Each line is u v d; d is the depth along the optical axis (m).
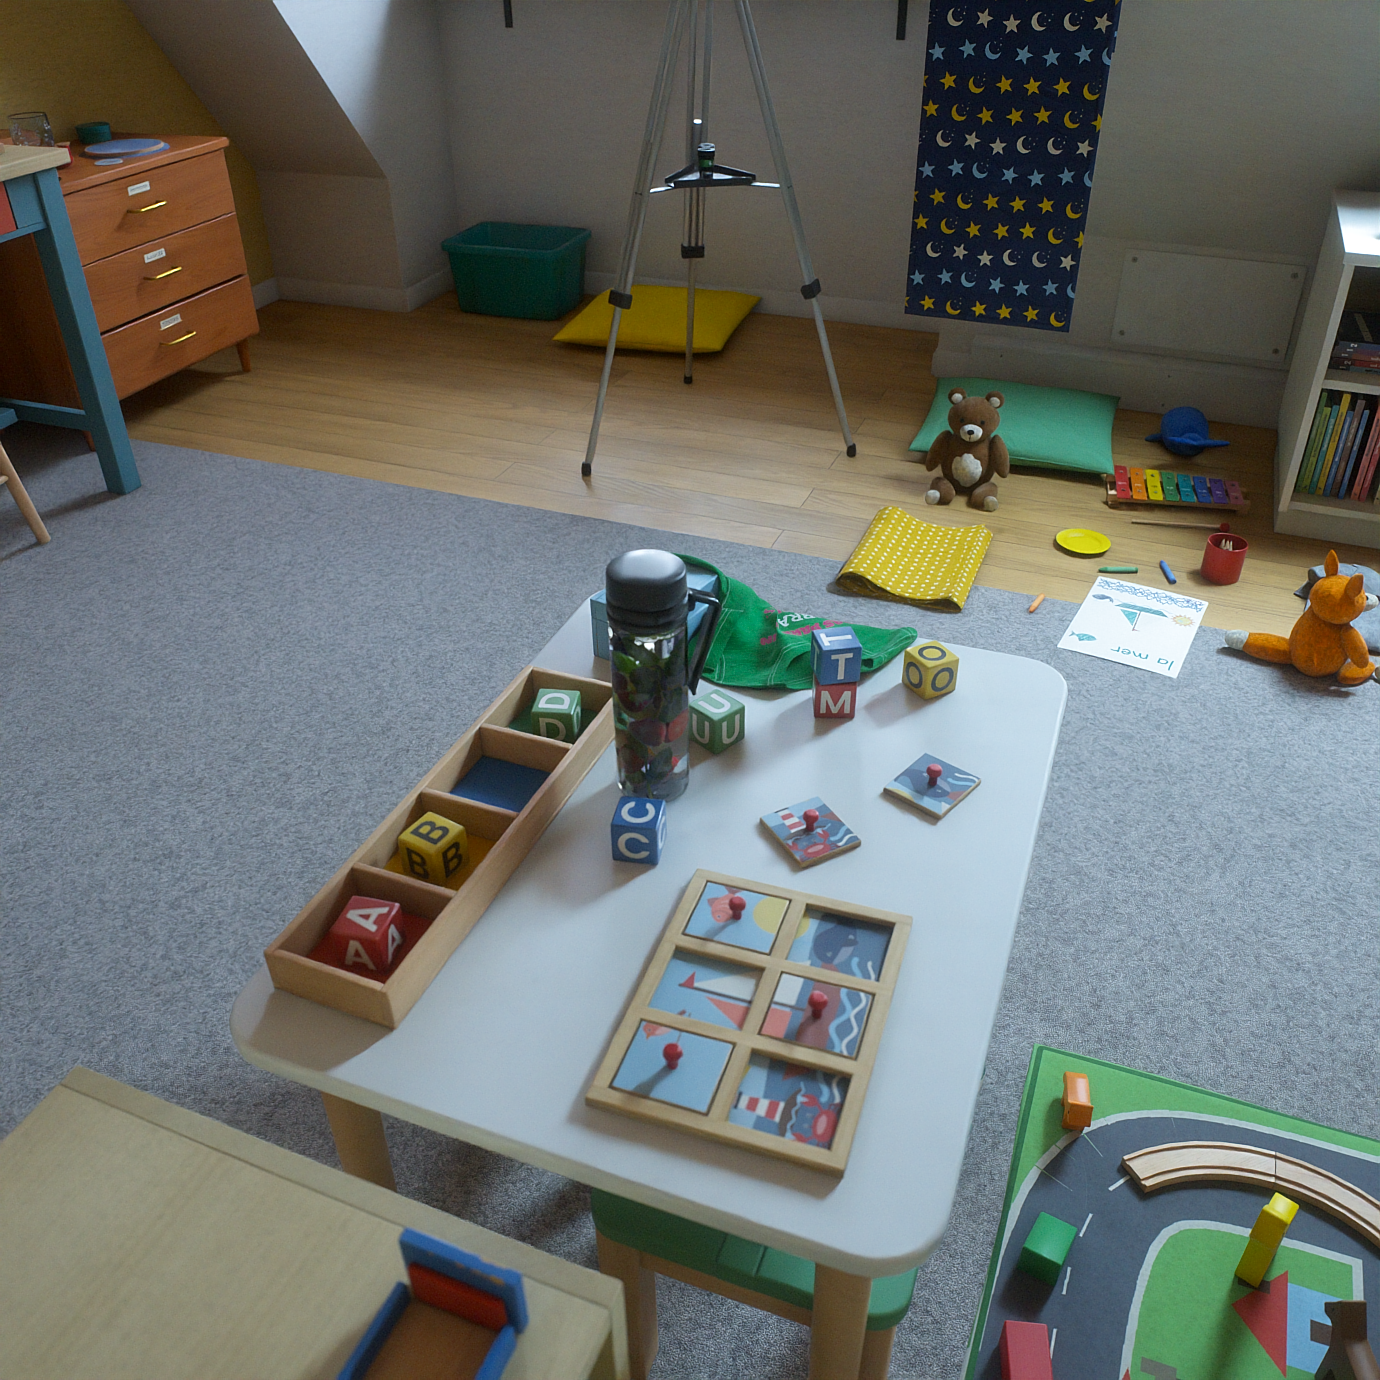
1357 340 2.330
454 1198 1.301
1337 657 2.047
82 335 2.566
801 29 3.330
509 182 3.902
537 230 3.882
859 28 3.274
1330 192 2.631
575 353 3.516
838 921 0.966
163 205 2.928
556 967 0.935
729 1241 0.970
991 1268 1.222
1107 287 3.042
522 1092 0.840
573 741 1.150
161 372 3.081
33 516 2.538
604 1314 0.675
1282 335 2.939
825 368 3.385
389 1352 0.653
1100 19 2.009
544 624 2.276
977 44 2.102
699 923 0.958
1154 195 2.802
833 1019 0.877
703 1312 1.194
